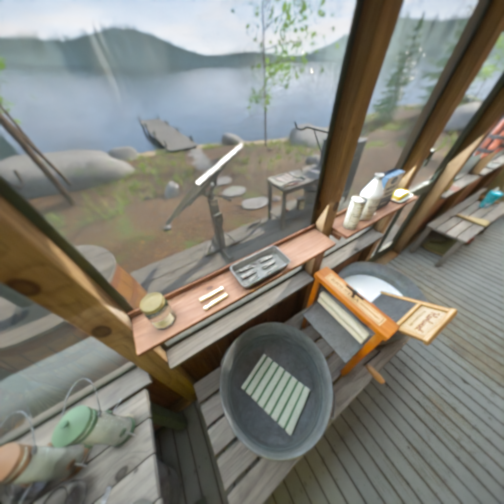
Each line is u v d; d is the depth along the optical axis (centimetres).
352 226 105.1
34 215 43.4
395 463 124.7
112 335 66.3
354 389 112.8
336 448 128.8
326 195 92.7
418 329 105.7
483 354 167.2
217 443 99.1
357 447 129.1
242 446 98.0
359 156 290.8
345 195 332.3
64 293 49.8
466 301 201.6
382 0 53.2
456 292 209.2
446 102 104.5
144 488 70.0
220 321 109.9
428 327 105.0
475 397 147.3
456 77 99.4
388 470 122.9
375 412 140.8
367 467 123.5
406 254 251.0
